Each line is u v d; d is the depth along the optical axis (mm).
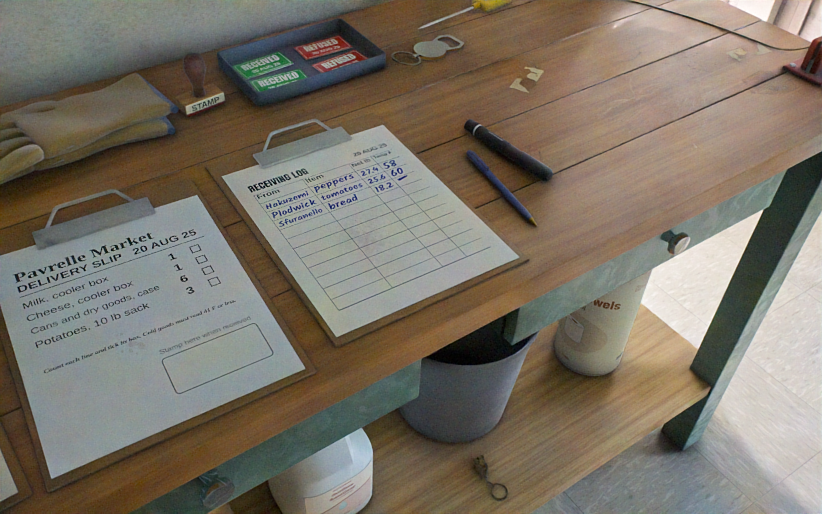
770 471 1609
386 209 846
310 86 1018
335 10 1216
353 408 807
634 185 895
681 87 1055
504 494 1310
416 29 1160
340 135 941
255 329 715
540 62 1097
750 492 1573
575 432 1403
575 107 1014
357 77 1056
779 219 1221
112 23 1029
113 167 896
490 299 757
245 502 1289
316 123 974
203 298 742
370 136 946
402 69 1074
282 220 828
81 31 1013
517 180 897
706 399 1513
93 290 747
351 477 1188
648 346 1556
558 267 796
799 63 1098
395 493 1306
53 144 868
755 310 1336
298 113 988
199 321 721
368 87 1038
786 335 1882
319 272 772
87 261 776
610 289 997
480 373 1205
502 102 1018
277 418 667
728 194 931
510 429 1404
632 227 841
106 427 636
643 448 1639
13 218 827
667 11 1218
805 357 1833
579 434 1400
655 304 1945
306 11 1187
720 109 1017
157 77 1041
